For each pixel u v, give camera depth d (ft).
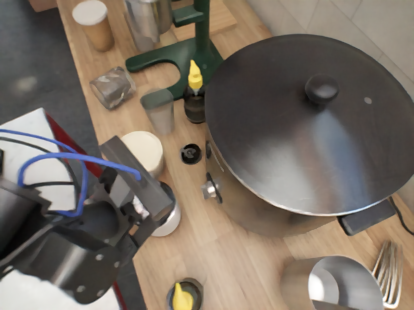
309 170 1.052
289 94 1.180
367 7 1.557
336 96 1.086
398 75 1.536
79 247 0.746
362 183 1.046
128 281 4.334
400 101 1.212
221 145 1.156
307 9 2.016
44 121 2.334
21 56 6.581
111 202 1.155
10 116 5.801
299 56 1.301
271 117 1.142
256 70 1.275
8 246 0.824
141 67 2.373
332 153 1.069
